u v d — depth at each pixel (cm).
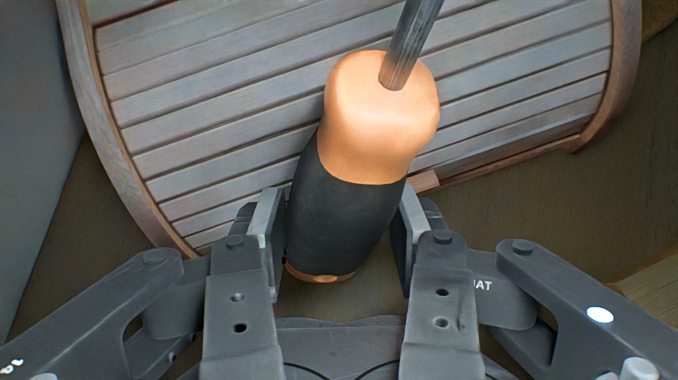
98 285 9.9
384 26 31.7
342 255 14.6
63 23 31.5
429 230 12.0
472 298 8.4
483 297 11.1
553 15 32.3
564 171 44.9
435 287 8.7
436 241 11.3
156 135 31.9
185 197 33.9
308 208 12.5
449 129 35.2
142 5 33.0
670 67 46.6
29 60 41.0
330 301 43.7
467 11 31.8
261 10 32.0
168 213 34.4
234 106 31.9
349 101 9.3
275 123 32.5
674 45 47.1
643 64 46.9
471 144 37.1
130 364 10.3
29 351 8.0
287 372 7.6
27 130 42.4
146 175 32.6
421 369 6.5
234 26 32.0
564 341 9.3
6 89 39.3
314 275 16.2
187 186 33.4
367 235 13.4
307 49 31.7
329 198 11.7
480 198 44.9
